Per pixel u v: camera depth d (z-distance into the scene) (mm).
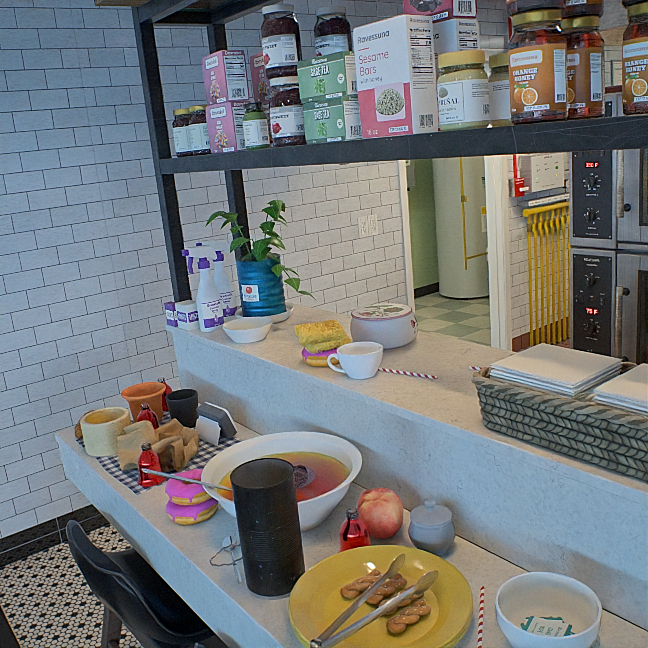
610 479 901
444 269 6627
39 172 2728
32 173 2712
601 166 2847
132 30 2869
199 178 3160
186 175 3118
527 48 910
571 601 925
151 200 3034
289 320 1898
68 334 2896
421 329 5759
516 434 1042
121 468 1572
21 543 2896
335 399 1403
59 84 2723
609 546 940
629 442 882
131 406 1811
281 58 1370
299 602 1003
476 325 5712
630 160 2741
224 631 1154
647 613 913
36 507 2917
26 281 2759
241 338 1707
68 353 2907
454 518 1190
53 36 2681
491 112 1139
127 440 1601
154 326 3131
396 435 1269
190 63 3051
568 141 869
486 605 1008
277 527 1041
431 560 1071
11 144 2648
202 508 1310
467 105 1029
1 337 2731
